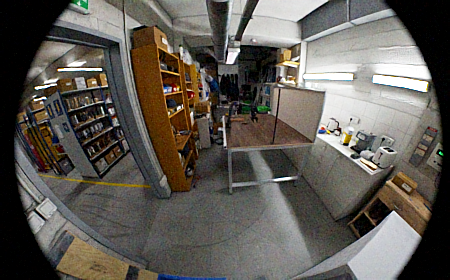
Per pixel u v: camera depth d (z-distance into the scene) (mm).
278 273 774
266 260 903
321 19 1163
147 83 990
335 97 1549
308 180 1786
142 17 832
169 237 1121
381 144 886
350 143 1243
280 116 2238
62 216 284
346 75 1199
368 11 487
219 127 3604
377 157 778
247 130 1744
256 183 1630
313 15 1272
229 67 4159
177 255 951
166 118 1192
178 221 1318
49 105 961
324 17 1093
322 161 1425
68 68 1441
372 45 714
